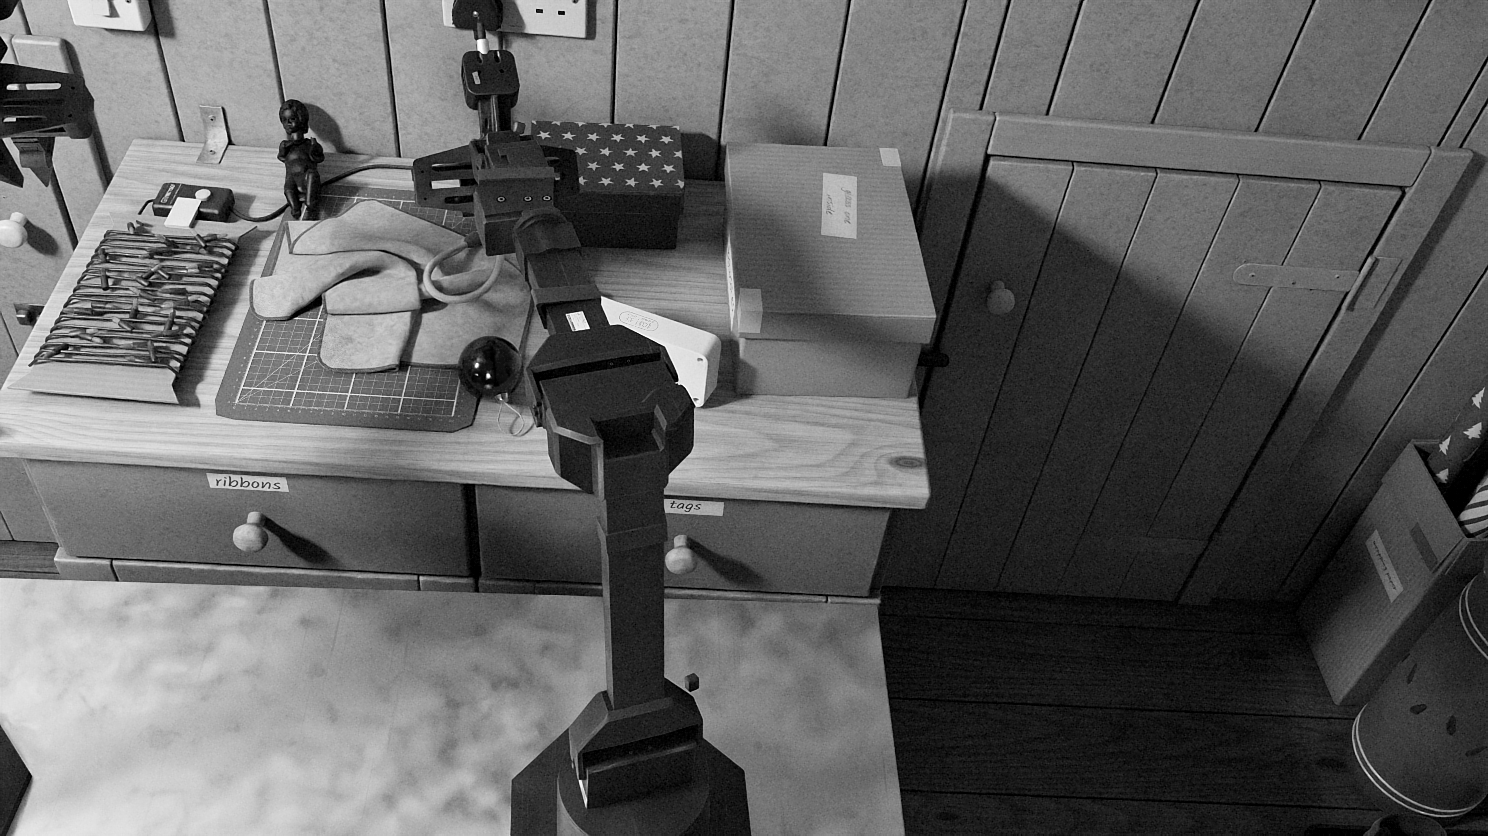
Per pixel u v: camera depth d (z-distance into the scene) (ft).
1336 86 4.865
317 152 4.786
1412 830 5.838
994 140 4.968
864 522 4.273
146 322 4.183
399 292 4.363
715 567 4.439
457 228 4.766
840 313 4.084
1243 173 5.086
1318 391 5.944
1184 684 6.763
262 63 4.769
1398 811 6.272
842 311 4.090
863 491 4.106
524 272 3.387
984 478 6.358
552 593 4.537
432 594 4.243
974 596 7.021
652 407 2.912
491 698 4.006
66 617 4.058
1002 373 5.851
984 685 6.644
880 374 4.303
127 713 3.858
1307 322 5.645
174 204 4.601
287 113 4.781
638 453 2.873
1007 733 6.466
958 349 5.744
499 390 4.104
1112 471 6.328
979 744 6.409
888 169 4.629
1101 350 5.755
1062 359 5.792
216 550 4.354
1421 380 5.968
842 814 3.854
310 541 4.324
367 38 4.697
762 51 4.748
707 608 4.307
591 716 3.339
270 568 4.445
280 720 3.889
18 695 3.864
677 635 4.225
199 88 4.841
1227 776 6.418
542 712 3.989
